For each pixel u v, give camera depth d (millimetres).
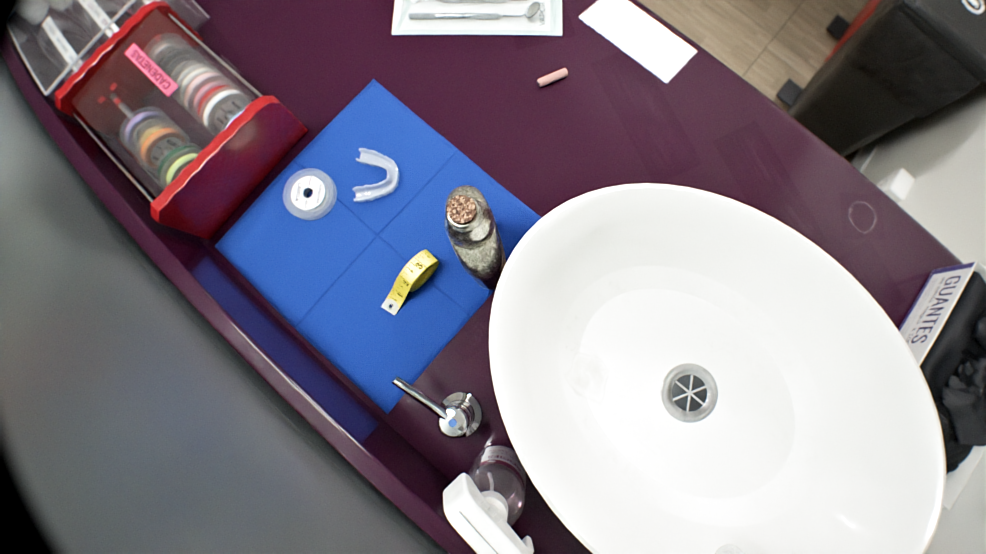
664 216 461
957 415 431
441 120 592
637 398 514
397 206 571
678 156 587
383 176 578
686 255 501
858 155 1574
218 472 294
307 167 579
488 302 553
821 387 494
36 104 486
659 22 621
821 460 485
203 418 331
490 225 404
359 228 566
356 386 534
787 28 1664
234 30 613
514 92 600
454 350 543
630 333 527
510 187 578
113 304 354
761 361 523
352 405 495
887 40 1000
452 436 476
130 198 486
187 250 500
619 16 621
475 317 550
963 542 415
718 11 1671
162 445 274
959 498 459
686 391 515
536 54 609
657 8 1668
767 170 586
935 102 1028
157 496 237
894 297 560
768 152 590
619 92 601
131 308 372
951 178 939
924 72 990
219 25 614
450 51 609
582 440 481
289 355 481
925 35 926
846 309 445
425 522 418
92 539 180
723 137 593
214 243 561
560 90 601
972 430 422
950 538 433
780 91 1575
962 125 1039
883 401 441
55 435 210
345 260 559
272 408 423
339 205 571
